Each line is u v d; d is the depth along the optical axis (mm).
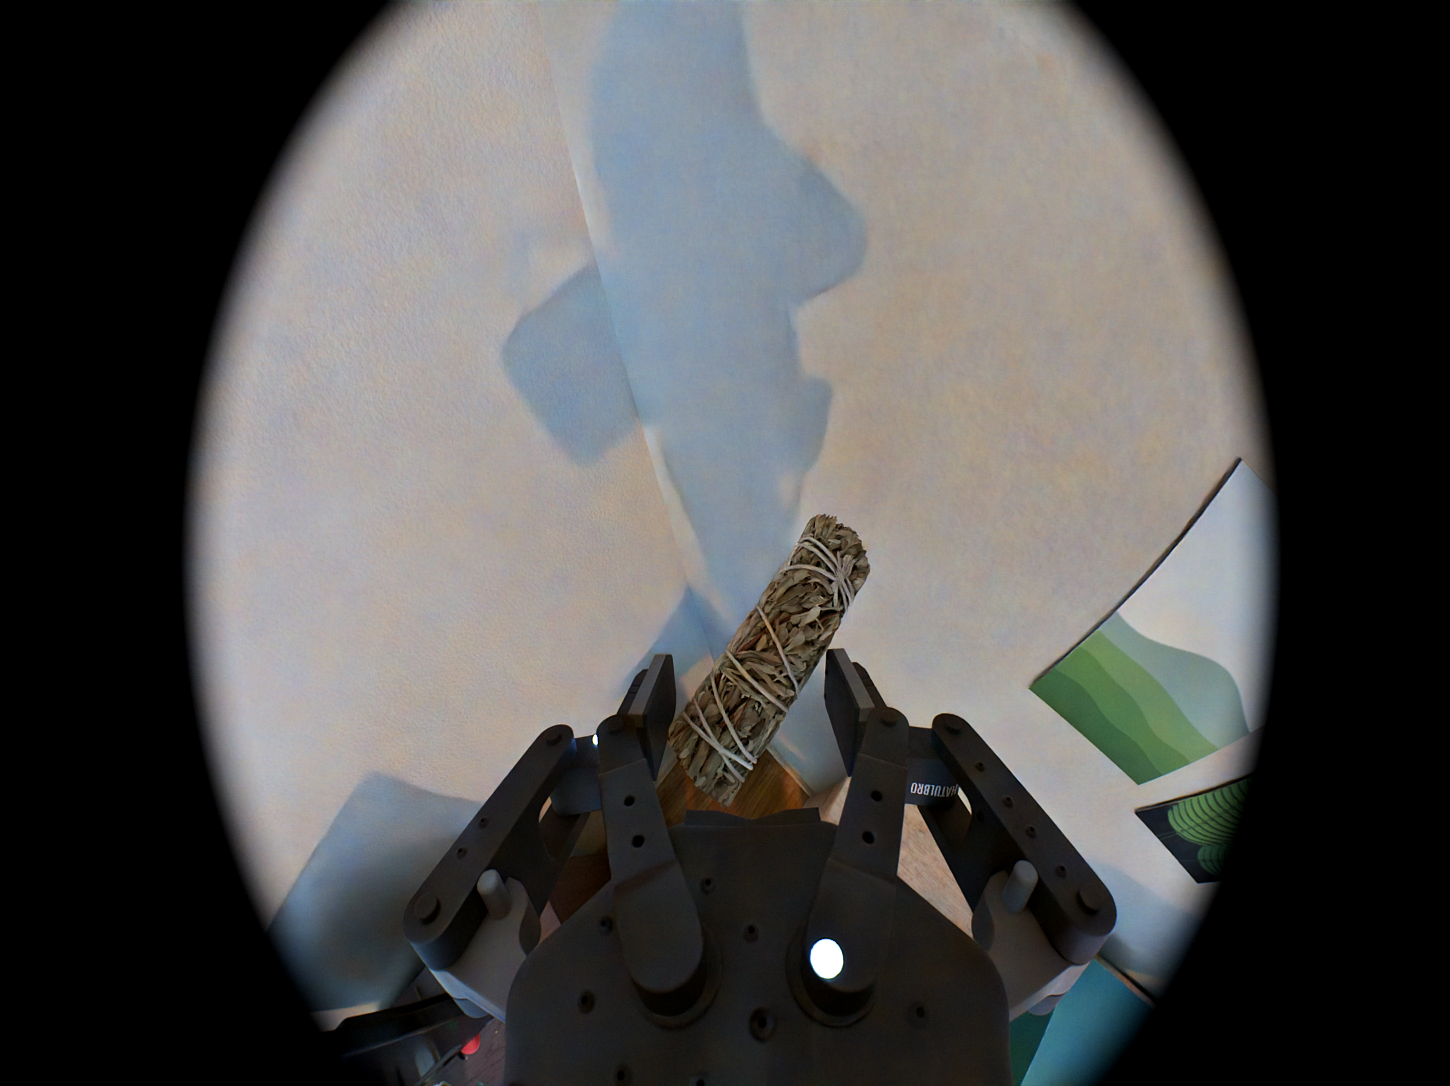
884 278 112
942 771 73
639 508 445
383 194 110
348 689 202
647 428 377
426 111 103
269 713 131
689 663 803
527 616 365
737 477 286
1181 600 64
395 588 222
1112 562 88
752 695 111
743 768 110
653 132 138
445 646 286
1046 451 96
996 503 124
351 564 182
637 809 58
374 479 180
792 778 986
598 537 408
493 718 377
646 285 226
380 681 231
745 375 207
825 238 119
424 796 315
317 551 154
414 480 209
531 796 64
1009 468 112
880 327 125
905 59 60
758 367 194
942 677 214
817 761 655
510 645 359
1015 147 55
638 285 233
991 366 98
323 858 192
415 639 254
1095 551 93
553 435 302
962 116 60
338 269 107
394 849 288
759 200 129
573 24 111
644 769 67
